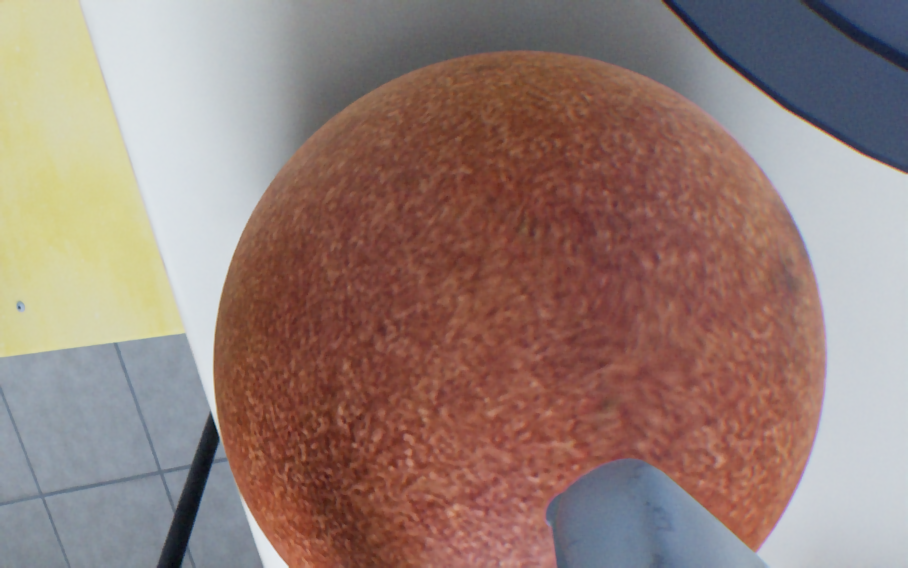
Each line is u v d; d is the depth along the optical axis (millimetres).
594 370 116
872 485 177
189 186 213
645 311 116
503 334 118
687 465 118
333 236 133
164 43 203
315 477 136
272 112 198
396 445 126
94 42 211
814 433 129
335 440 131
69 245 579
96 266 576
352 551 137
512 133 125
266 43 193
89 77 530
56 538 1302
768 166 165
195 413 1117
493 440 120
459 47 178
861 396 172
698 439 117
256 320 143
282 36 191
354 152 137
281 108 197
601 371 116
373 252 128
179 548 770
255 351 143
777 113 162
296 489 140
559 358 116
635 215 118
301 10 188
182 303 225
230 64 198
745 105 164
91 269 578
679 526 95
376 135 136
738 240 119
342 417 130
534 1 171
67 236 577
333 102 192
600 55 169
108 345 1137
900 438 172
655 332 116
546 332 117
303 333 134
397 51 183
